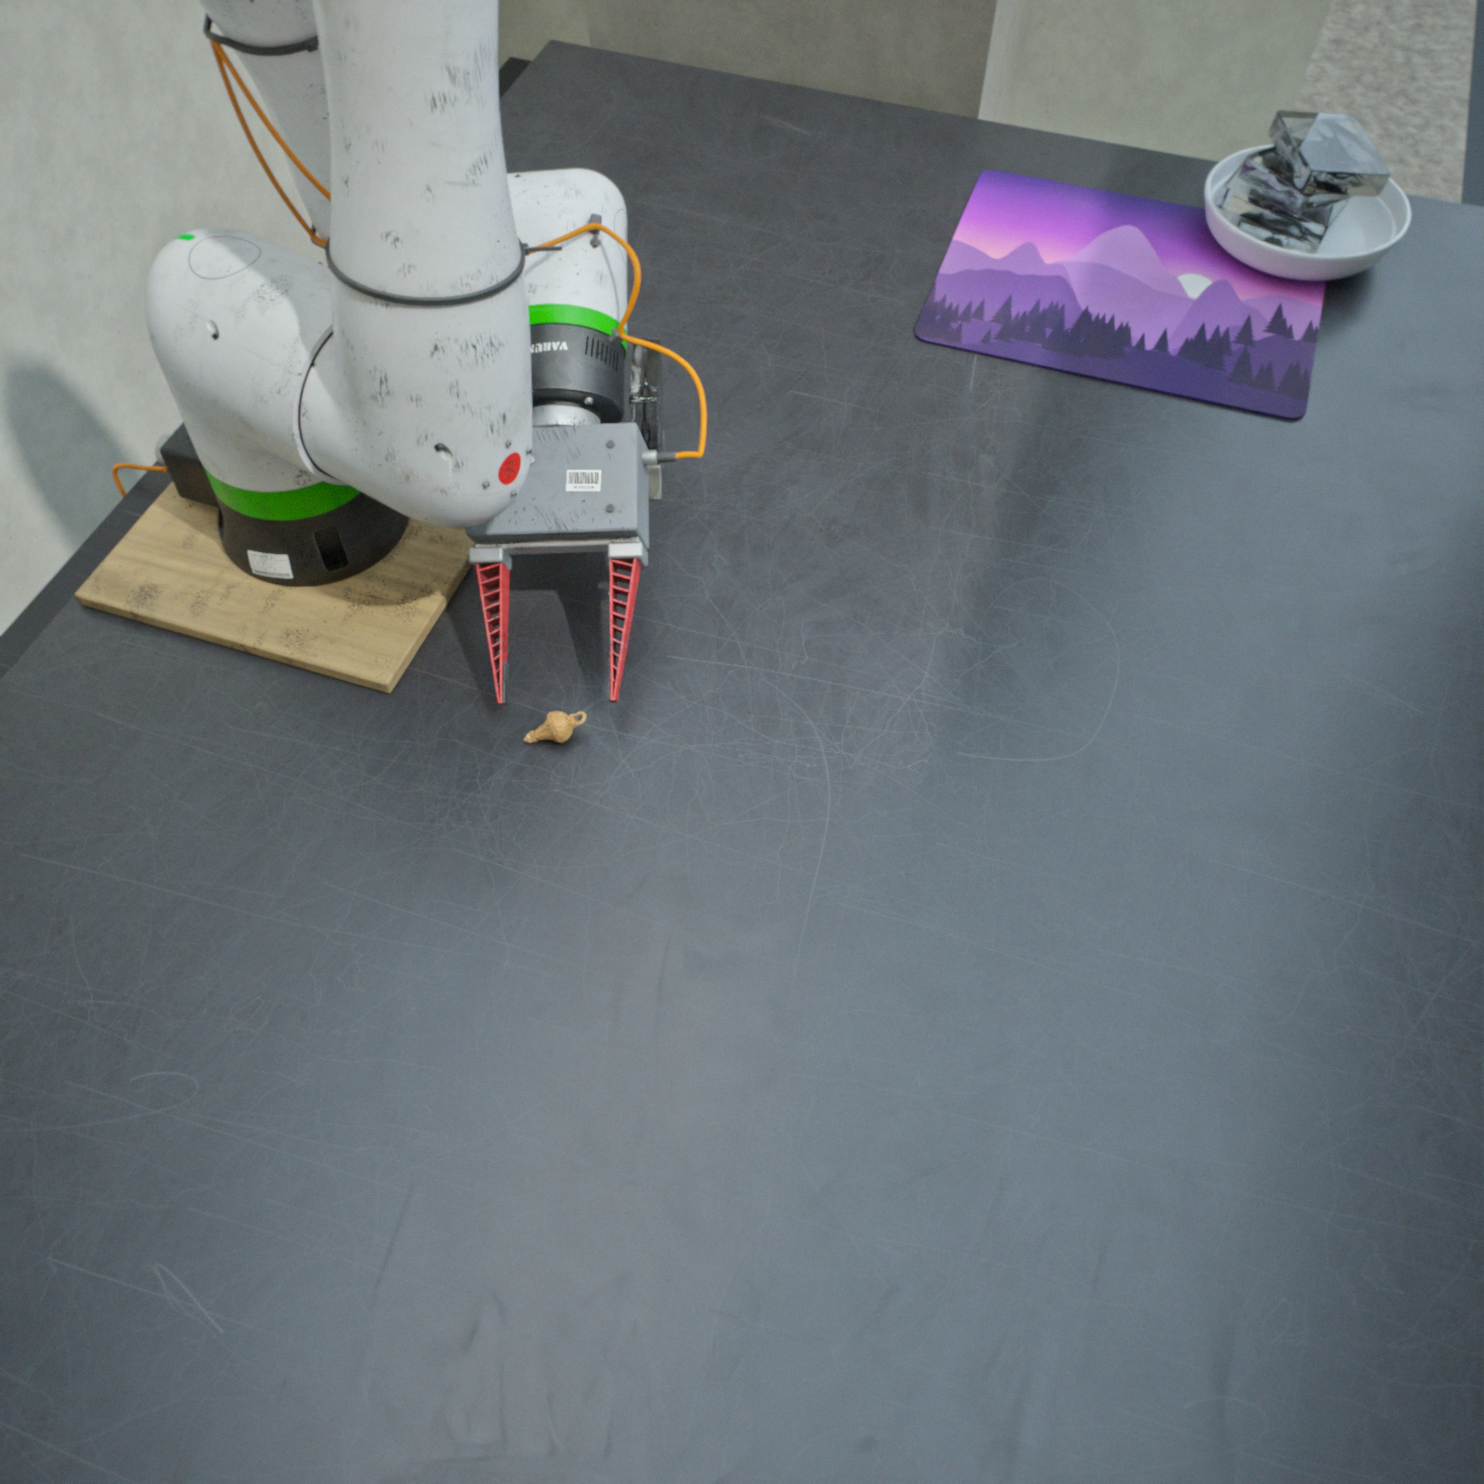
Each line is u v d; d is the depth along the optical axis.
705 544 1.137
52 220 1.463
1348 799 0.987
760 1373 0.754
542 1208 0.807
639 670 1.055
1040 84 1.846
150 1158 0.824
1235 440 1.218
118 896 0.932
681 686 1.045
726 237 1.400
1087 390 1.259
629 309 1.003
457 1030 0.874
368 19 0.688
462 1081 0.854
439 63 0.709
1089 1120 0.842
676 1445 0.733
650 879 0.942
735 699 1.038
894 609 1.095
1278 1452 0.734
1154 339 1.299
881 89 1.604
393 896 0.933
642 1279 0.783
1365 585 1.113
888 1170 0.822
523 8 2.019
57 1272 0.785
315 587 1.086
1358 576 1.119
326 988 0.891
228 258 0.925
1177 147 1.850
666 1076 0.856
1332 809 0.981
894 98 1.607
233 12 0.831
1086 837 0.965
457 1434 0.735
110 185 1.529
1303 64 1.719
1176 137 1.840
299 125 0.914
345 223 0.777
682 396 1.250
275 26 0.840
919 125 1.530
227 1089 0.850
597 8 1.648
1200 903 0.934
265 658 1.059
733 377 1.267
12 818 0.969
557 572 1.116
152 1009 0.882
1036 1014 0.884
